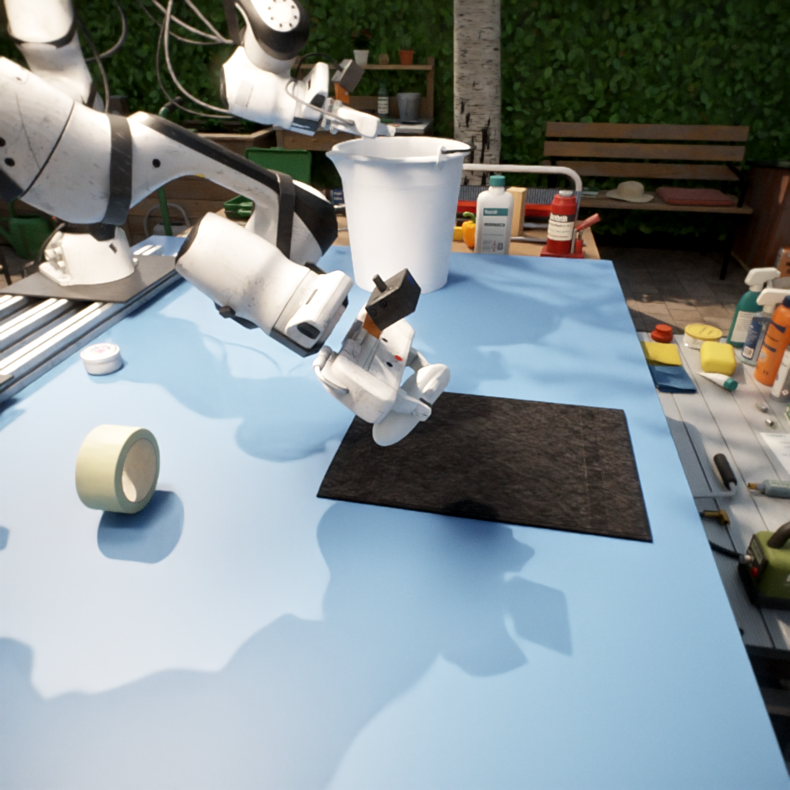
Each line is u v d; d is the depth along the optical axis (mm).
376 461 867
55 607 653
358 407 642
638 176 4136
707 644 613
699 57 3988
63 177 584
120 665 593
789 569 1041
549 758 517
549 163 4202
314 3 4217
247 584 680
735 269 4175
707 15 3889
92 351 1089
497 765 512
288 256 734
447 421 956
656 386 1755
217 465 866
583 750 523
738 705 558
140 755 519
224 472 852
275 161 2454
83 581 683
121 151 606
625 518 765
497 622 636
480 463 863
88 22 4510
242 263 652
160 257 1515
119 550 724
